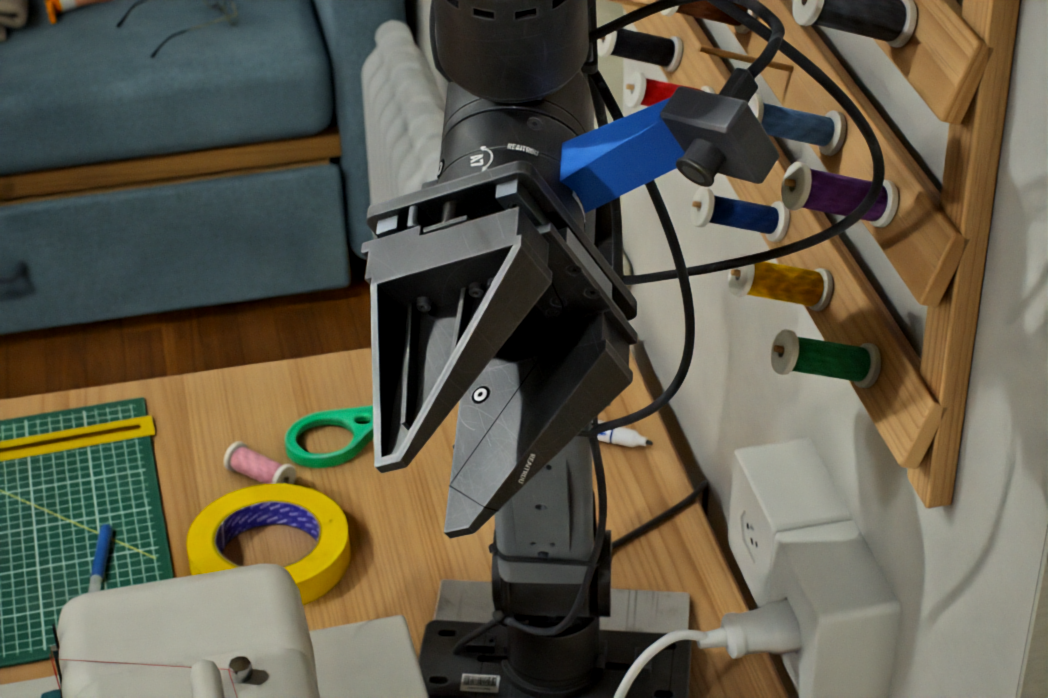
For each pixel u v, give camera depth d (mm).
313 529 1512
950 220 974
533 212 753
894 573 1179
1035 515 962
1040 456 946
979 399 1012
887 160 1033
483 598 1443
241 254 3034
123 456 1603
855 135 1069
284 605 1041
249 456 1568
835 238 1160
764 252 972
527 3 745
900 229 1011
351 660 1284
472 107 810
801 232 1186
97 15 2998
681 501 1534
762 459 1293
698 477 1625
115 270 3003
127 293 3031
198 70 2859
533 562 1226
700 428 1596
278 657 1009
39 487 1572
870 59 1098
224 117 2895
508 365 795
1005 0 892
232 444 1577
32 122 2835
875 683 1210
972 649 1070
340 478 1578
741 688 1375
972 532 1047
